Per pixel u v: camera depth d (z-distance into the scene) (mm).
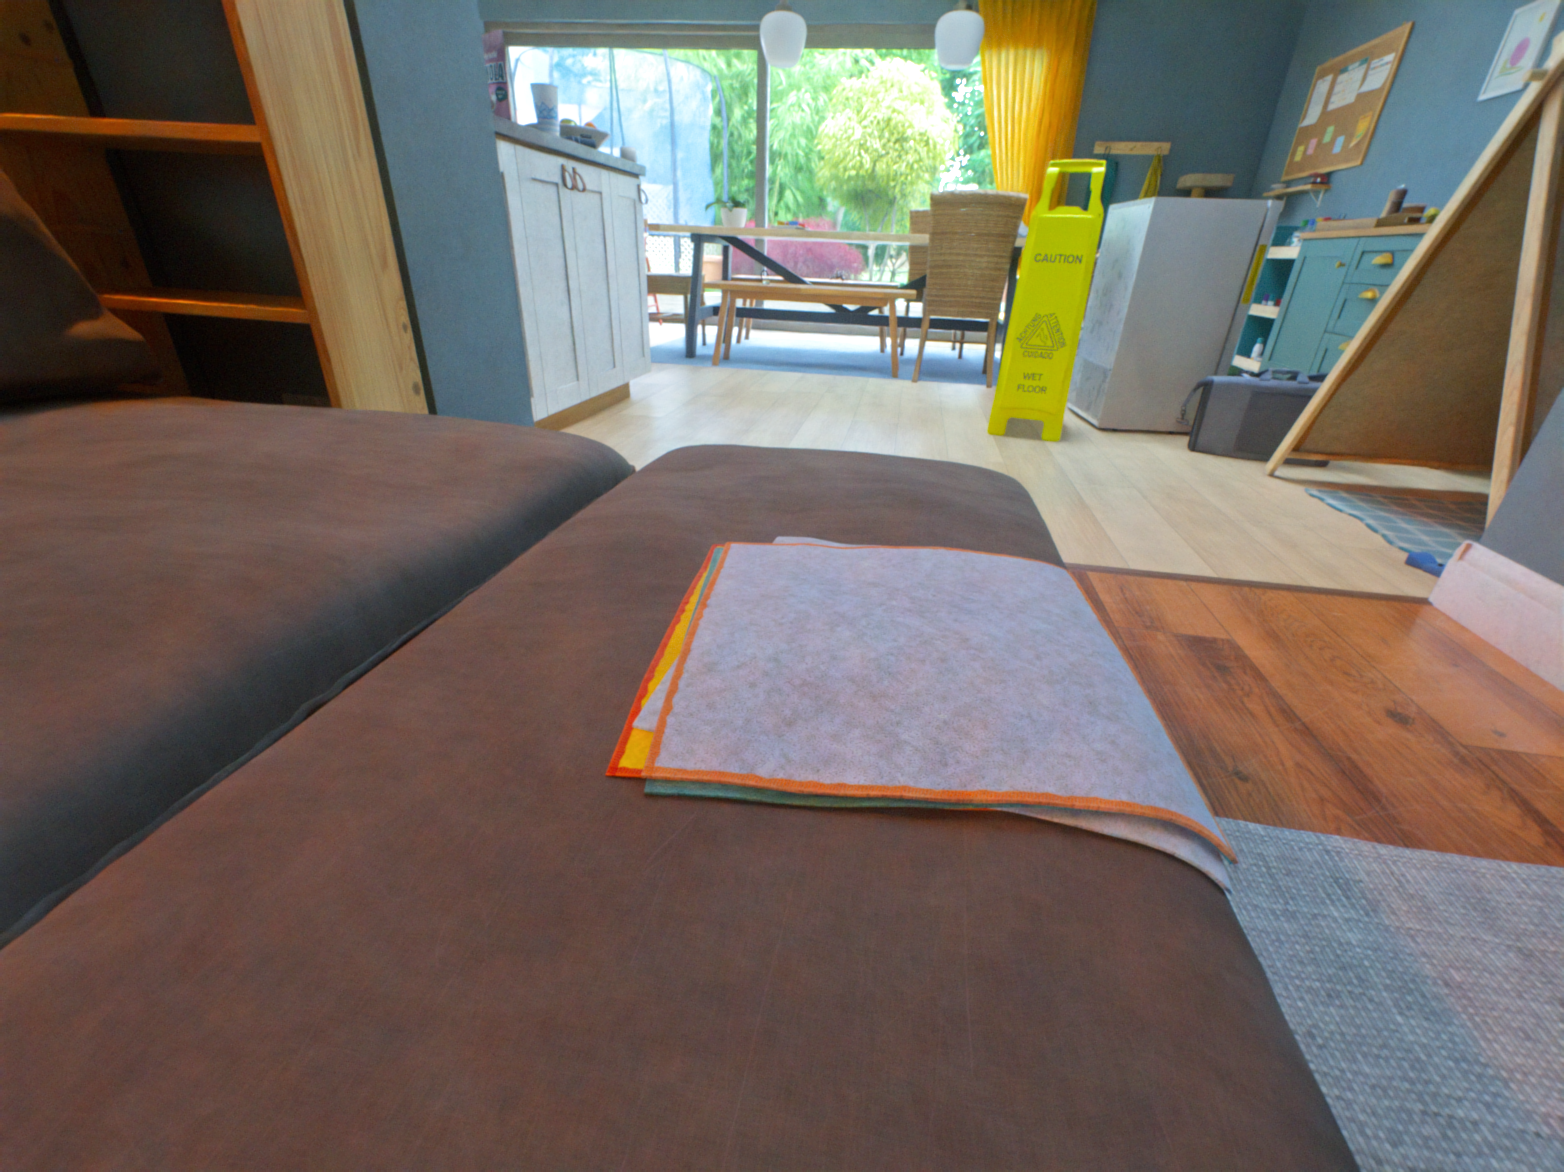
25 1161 187
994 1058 214
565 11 5152
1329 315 3127
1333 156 3984
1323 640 1314
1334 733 1050
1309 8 4474
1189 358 2733
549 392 2296
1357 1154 547
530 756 324
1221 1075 217
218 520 563
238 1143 189
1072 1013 231
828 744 328
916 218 4830
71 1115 196
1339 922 741
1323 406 2162
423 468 731
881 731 337
